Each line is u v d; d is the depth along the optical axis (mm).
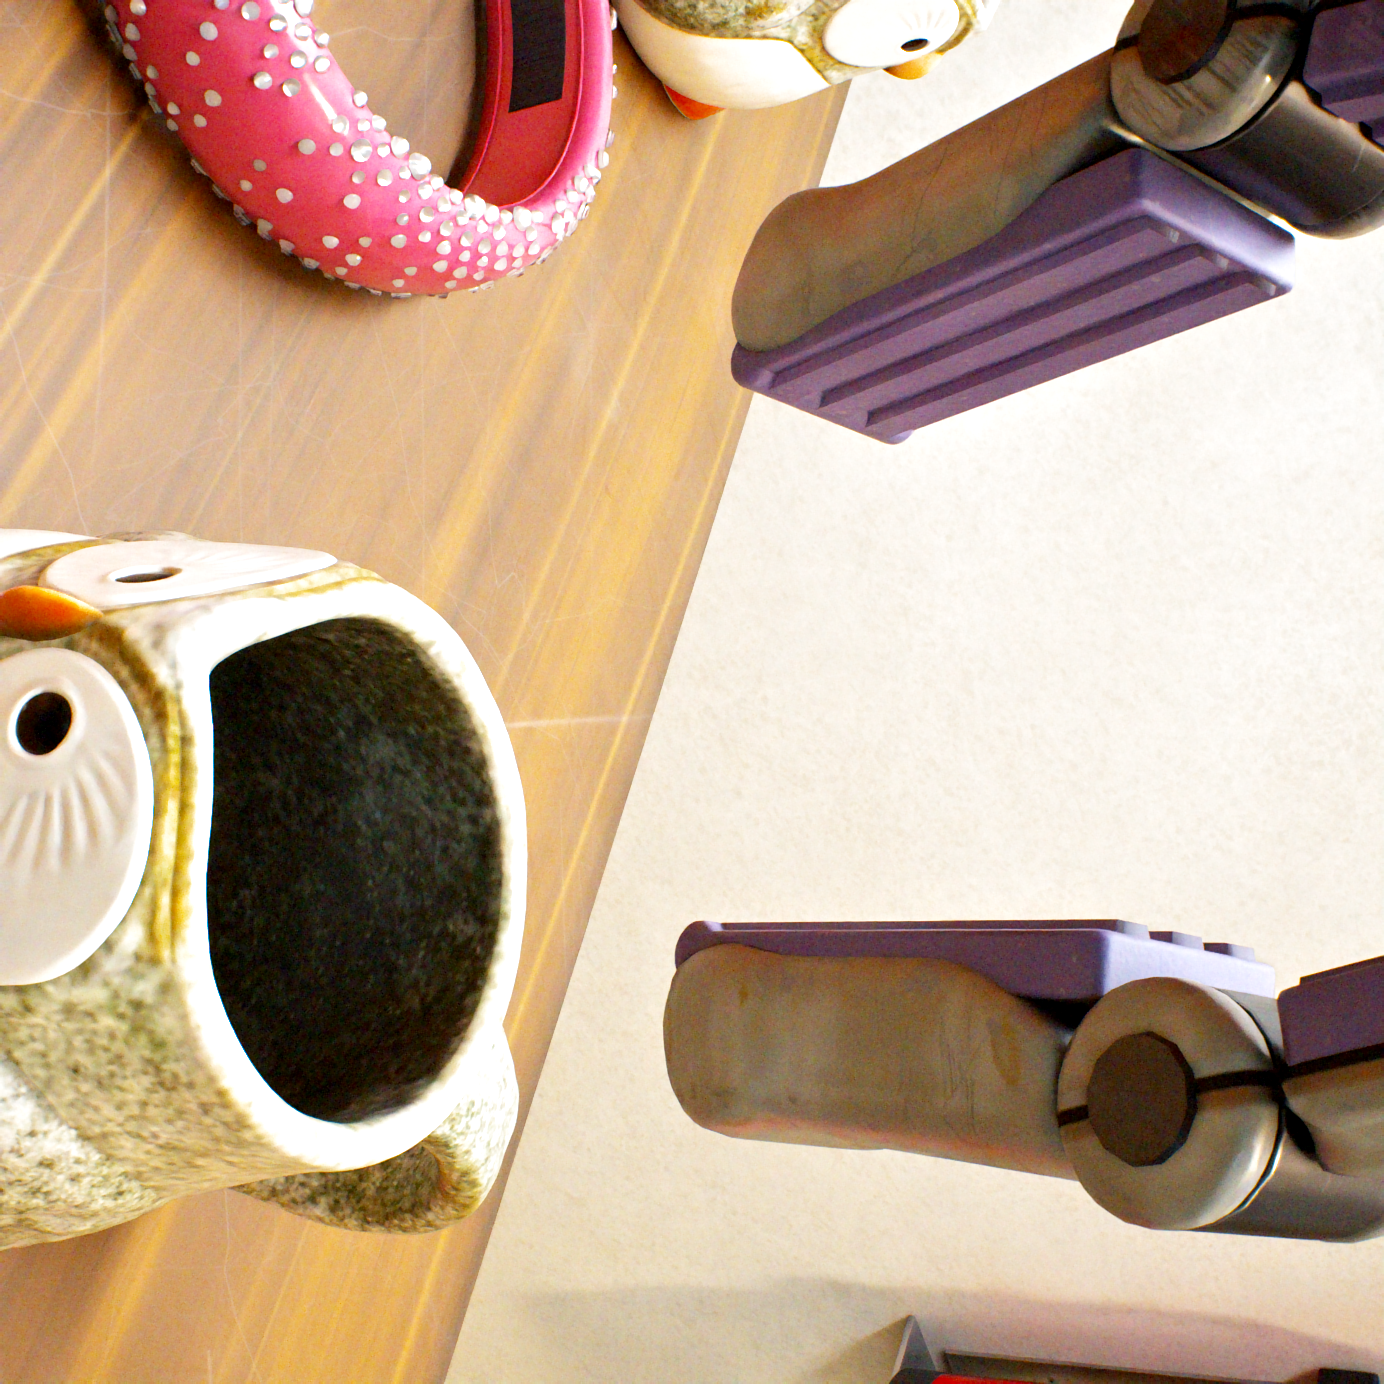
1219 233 108
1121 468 935
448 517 420
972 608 1017
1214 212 108
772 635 1075
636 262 507
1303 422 888
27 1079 217
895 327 121
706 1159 1414
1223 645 980
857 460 982
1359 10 94
